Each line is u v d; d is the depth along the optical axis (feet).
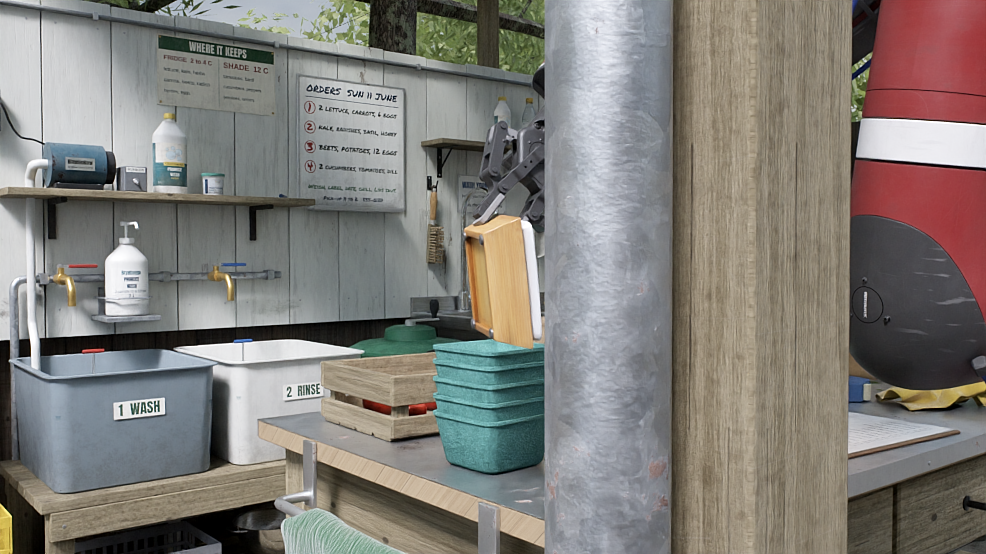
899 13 2.120
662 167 1.286
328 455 3.917
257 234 10.157
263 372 8.311
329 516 3.563
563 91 1.284
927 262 2.109
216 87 9.809
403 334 9.645
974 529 4.259
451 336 11.014
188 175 9.642
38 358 8.462
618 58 1.253
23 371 8.005
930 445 3.860
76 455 7.312
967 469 4.197
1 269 8.521
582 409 1.279
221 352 9.704
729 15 1.370
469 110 12.043
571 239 1.283
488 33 12.292
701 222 1.419
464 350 3.361
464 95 11.985
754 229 1.350
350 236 10.922
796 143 1.413
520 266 2.671
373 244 11.132
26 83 8.625
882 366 2.245
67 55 8.852
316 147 10.568
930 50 2.058
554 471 1.324
